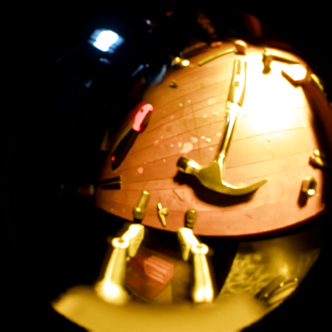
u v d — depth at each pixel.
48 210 1.161
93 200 0.471
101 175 0.427
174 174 0.195
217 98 0.153
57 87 1.200
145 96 0.297
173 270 0.969
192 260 0.050
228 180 0.135
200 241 0.891
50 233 0.992
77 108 2.029
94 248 1.475
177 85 0.210
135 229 0.081
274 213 0.079
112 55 1.772
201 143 0.169
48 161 1.363
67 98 1.650
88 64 1.716
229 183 0.134
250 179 0.114
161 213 0.189
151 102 0.269
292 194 0.062
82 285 0.852
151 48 1.770
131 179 0.273
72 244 1.216
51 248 0.815
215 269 0.689
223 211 0.133
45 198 1.168
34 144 0.975
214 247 0.785
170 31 0.475
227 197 0.133
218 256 0.727
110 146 0.394
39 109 0.874
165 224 0.192
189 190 0.173
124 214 0.281
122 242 0.054
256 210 0.101
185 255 0.058
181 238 0.077
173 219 0.183
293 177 0.064
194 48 0.160
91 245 1.450
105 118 0.381
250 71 0.096
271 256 0.107
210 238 0.837
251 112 0.113
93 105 2.514
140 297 0.560
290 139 0.068
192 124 0.182
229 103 0.124
